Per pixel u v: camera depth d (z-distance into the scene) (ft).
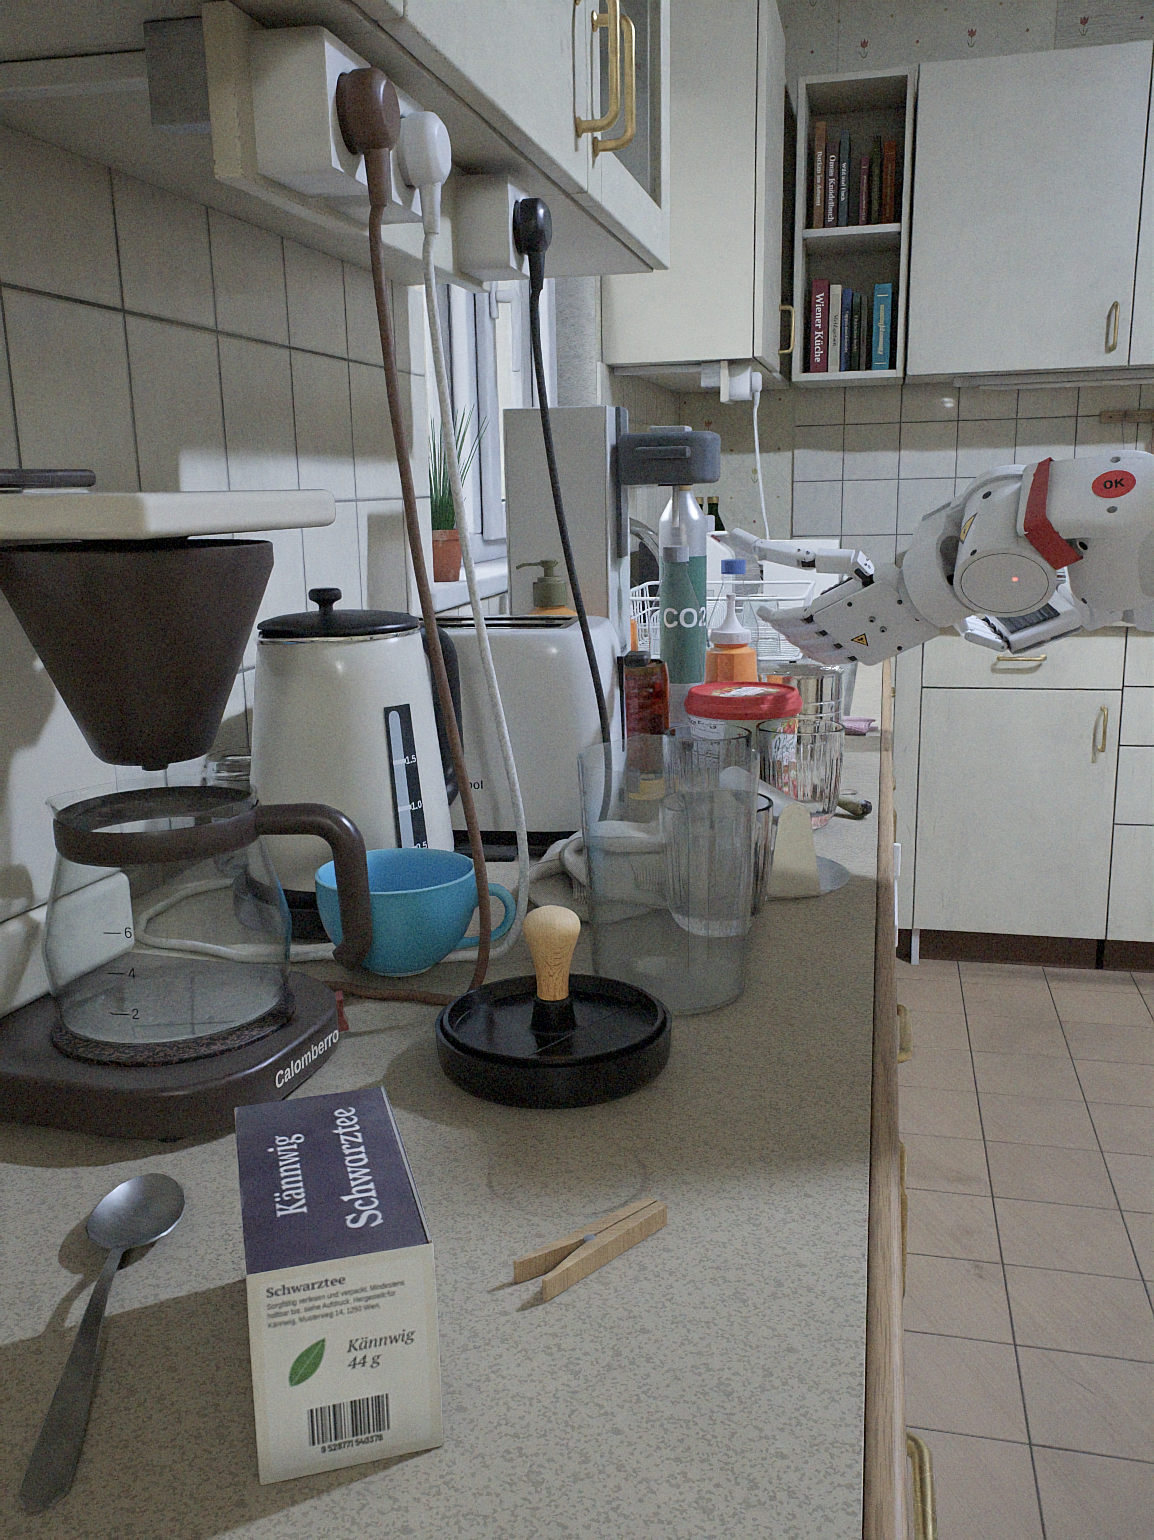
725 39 8.536
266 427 4.197
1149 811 10.386
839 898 3.342
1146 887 10.512
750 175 8.669
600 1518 1.372
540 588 4.741
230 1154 2.125
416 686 3.184
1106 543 3.239
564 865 3.305
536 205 3.362
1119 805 10.426
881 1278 1.765
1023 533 3.282
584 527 4.906
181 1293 1.765
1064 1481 5.459
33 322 3.057
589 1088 2.225
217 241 3.869
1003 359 10.724
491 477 7.518
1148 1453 5.608
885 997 2.705
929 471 12.026
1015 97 10.325
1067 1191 7.608
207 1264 1.829
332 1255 1.402
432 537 6.058
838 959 2.921
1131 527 3.176
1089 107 10.230
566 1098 2.221
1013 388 11.104
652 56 4.825
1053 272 10.515
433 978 2.857
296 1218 1.474
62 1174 2.078
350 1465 1.449
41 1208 1.982
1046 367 10.667
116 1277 1.805
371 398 5.036
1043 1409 5.868
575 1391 1.559
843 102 11.240
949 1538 5.178
